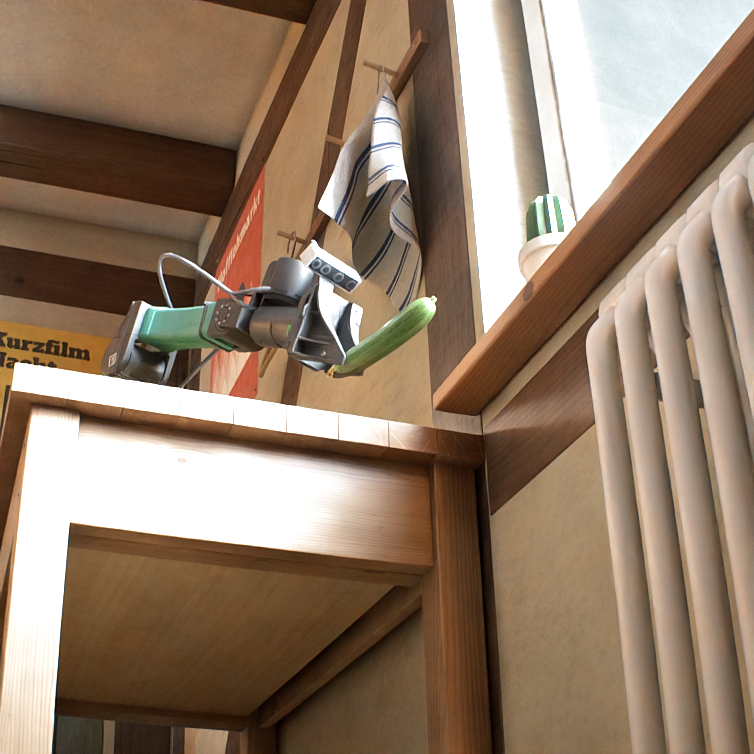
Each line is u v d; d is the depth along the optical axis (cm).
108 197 352.8
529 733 120.0
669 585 79.6
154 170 322.1
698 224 84.7
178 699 191.6
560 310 125.4
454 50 174.7
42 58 300.5
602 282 121.1
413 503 139.1
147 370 181.5
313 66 261.8
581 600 114.8
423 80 186.0
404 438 139.1
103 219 362.1
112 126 324.3
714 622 73.8
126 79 309.3
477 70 172.1
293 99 275.1
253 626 157.8
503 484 135.7
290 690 189.5
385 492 138.4
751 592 70.4
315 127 250.2
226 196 332.7
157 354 185.7
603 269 118.9
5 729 108.6
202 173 327.6
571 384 123.9
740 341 75.4
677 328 85.0
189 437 132.7
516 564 129.6
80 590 144.7
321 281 157.7
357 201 184.0
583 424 120.1
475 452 141.8
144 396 129.5
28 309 341.0
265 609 151.6
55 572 118.2
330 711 181.3
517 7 183.3
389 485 139.1
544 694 118.5
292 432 134.1
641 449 85.2
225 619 155.0
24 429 131.9
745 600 70.4
